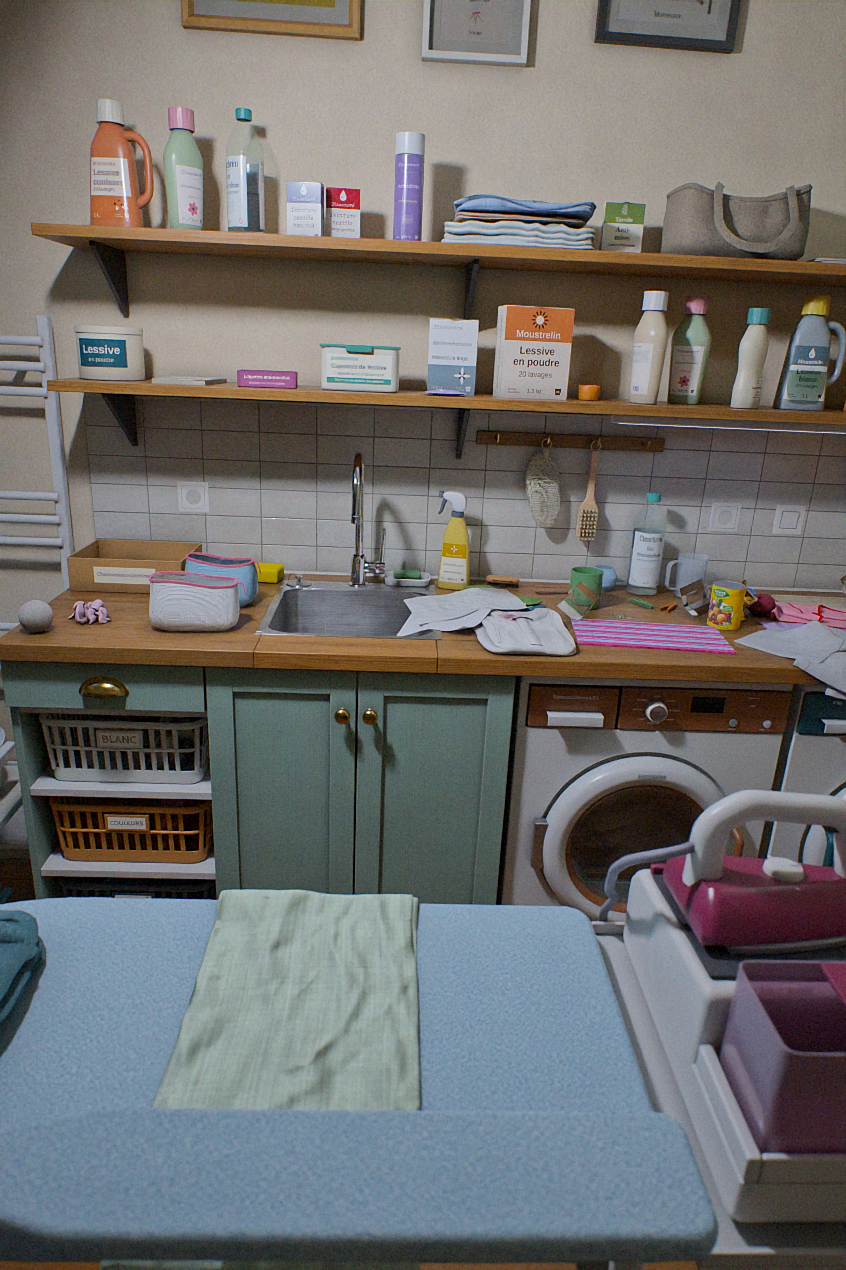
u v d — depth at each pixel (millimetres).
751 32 1908
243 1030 759
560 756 1853
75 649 1690
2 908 911
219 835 1867
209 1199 514
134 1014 776
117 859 1945
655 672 1742
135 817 1891
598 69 1924
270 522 2249
